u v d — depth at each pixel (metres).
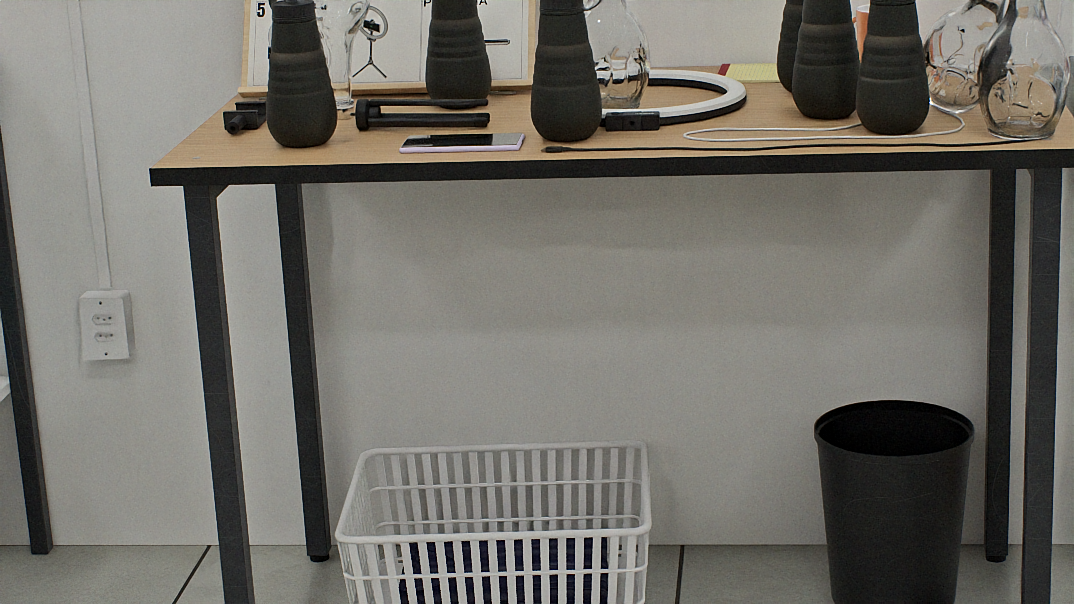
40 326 3.452
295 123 2.755
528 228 3.315
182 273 3.398
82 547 3.556
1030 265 2.682
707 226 3.283
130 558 3.502
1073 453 3.332
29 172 3.374
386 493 3.396
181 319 3.422
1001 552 3.318
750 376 3.350
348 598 3.312
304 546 3.516
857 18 3.077
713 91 3.014
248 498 3.506
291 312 3.321
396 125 2.855
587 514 3.451
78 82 3.308
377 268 3.361
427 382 3.411
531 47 3.072
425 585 3.067
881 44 2.658
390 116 2.882
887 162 2.613
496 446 3.368
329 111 2.773
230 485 2.877
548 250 3.322
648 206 3.283
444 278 3.354
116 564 3.481
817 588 3.267
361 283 3.371
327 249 3.360
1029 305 2.699
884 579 3.109
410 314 3.379
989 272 3.201
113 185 3.365
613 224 3.298
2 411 3.506
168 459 3.500
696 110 2.820
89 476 3.525
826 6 2.753
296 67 2.742
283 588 3.360
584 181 3.282
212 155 2.769
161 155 3.342
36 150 3.361
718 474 3.406
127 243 3.393
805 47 2.775
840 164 2.620
